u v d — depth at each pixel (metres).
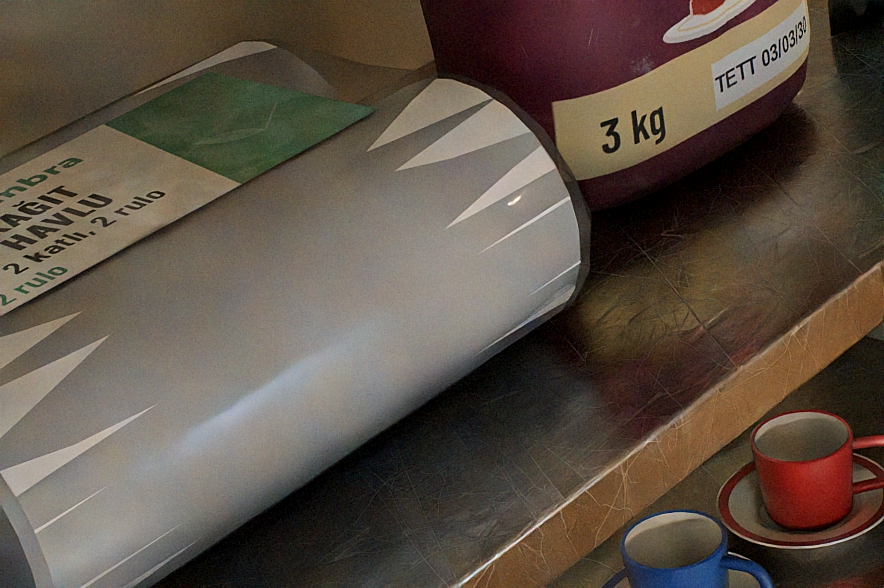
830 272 0.908
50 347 0.727
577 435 0.828
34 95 1.025
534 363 0.883
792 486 1.303
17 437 0.701
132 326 0.739
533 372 0.877
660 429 0.824
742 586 1.275
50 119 1.034
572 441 0.825
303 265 0.776
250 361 0.752
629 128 0.964
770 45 1.012
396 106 0.852
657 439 0.823
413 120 0.839
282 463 0.770
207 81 0.909
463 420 0.853
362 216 0.797
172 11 1.073
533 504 0.791
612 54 0.946
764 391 0.867
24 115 1.023
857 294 0.901
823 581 1.285
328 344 0.772
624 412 0.837
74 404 0.715
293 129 0.845
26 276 0.767
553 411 0.847
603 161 0.966
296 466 0.779
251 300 0.760
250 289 0.763
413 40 1.197
